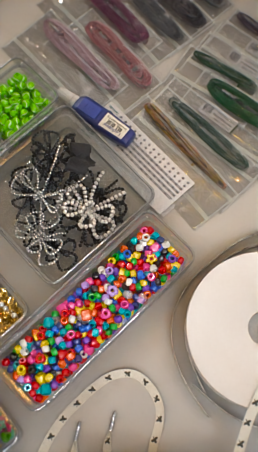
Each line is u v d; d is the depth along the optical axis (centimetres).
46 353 65.3
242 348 61.6
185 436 64.8
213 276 63.7
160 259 67.2
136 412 65.5
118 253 67.4
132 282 66.2
